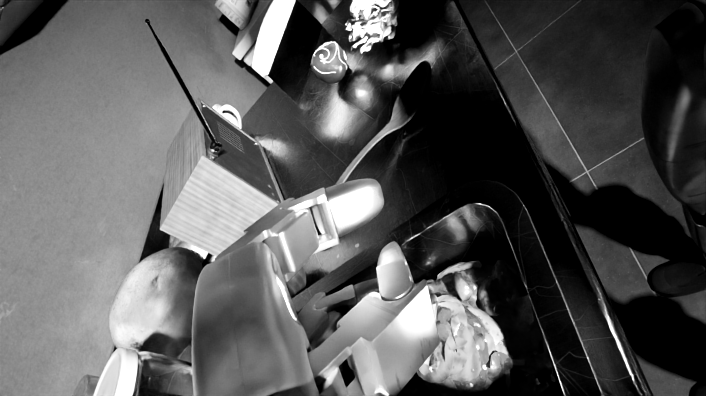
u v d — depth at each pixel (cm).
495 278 20.5
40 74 69.0
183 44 107.4
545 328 14.7
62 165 65.9
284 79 53.9
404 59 39.1
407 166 32.1
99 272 63.7
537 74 131.3
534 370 16.6
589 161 105.9
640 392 15.3
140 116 84.7
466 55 32.2
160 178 82.2
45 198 61.3
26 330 51.8
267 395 9.8
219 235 41.6
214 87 110.7
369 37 42.9
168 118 91.3
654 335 79.8
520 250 16.7
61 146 67.1
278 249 17.3
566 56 125.2
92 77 78.4
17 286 53.1
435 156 30.1
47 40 73.0
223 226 41.3
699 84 34.8
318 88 52.4
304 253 18.1
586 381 12.9
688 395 71.6
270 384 10.1
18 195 58.0
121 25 91.1
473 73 30.6
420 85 34.1
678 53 34.8
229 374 10.4
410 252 22.6
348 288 21.7
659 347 78.3
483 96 28.8
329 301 21.2
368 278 24.4
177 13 111.0
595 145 106.3
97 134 74.1
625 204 94.5
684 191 49.6
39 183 61.4
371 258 23.7
